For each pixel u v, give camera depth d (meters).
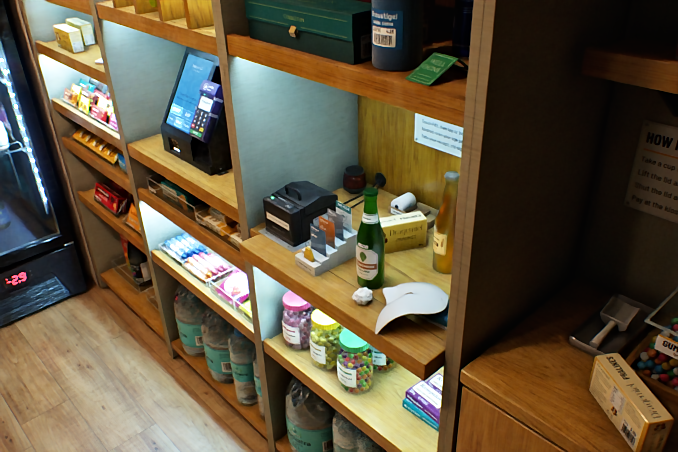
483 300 1.101
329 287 1.334
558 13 0.920
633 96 1.110
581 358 1.121
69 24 2.282
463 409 1.143
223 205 1.623
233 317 1.852
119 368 2.425
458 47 1.124
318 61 1.119
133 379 2.370
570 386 1.062
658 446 0.925
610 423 0.990
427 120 1.497
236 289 1.936
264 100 1.449
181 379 2.362
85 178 2.622
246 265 1.645
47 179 2.544
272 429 1.944
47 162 2.518
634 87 1.103
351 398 1.567
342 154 1.701
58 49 2.165
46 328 2.654
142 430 2.152
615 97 1.158
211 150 1.716
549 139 1.049
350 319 1.251
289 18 1.202
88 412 2.232
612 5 1.028
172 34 1.487
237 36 1.296
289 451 1.939
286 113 1.509
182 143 1.808
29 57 2.376
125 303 2.790
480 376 1.090
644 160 1.135
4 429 2.175
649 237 1.187
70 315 2.727
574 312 1.235
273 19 1.240
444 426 1.241
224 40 1.318
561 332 1.184
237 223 1.745
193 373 2.388
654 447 0.925
